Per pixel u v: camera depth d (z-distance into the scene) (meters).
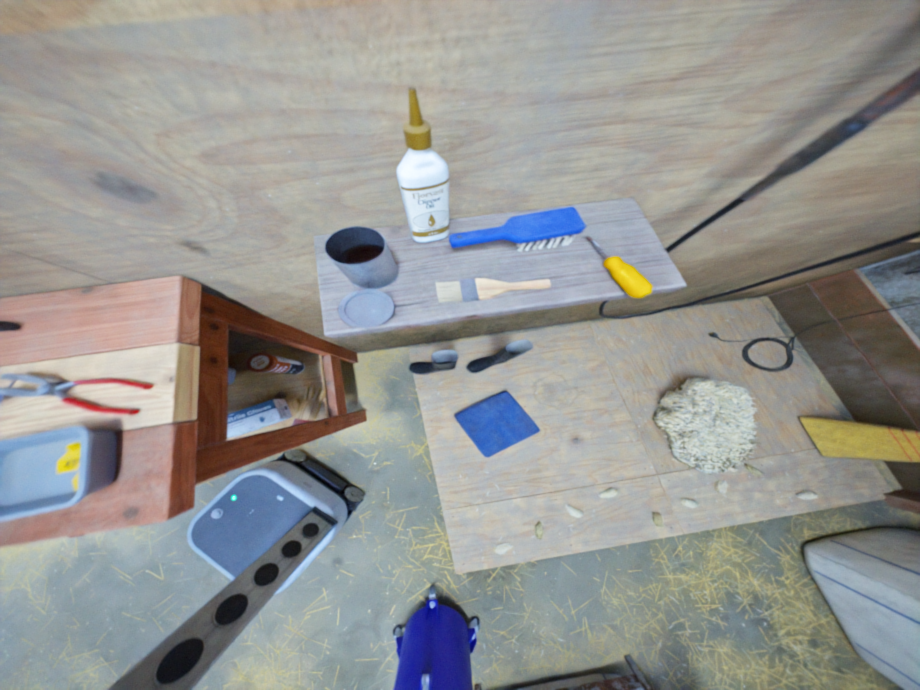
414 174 0.259
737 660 0.947
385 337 1.079
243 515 0.870
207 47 0.178
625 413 1.206
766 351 1.294
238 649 0.964
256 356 0.784
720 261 0.758
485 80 0.221
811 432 1.154
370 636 0.973
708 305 1.383
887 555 0.915
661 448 1.159
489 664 0.947
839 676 0.933
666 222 0.496
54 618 0.994
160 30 0.167
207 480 0.446
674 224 0.508
